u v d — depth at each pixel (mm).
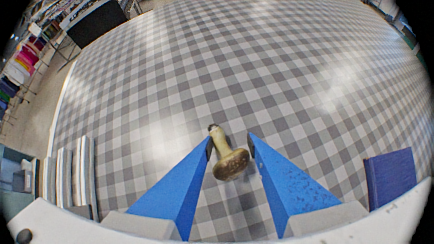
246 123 163
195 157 98
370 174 109
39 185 1154
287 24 226
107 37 320
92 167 167
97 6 740
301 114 158
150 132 176
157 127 177
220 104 177
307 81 173
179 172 80
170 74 208
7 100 1792
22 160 1039
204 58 211
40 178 1191
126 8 973
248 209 131
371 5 1921
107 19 889
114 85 223
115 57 260
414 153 101
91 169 164
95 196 154
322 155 137
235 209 133
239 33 226
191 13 280
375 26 221
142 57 239
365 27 217
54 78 2107
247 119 165
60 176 152
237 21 242
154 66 222
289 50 198
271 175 66
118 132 185
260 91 176
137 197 149
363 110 145
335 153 135
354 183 118
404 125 121
